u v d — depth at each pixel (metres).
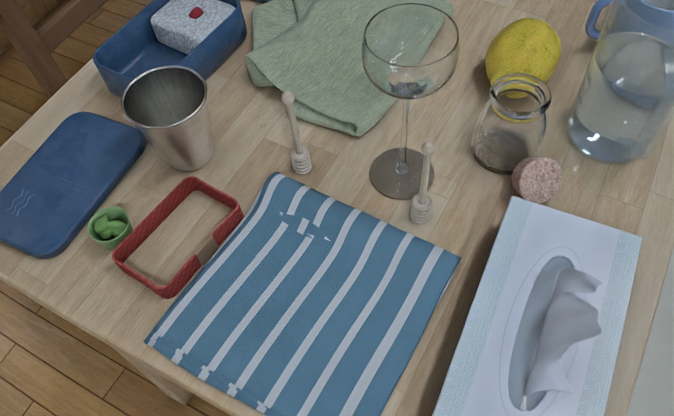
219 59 0.684
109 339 0.515
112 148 0.617
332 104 0.640
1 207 0.582
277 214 0.568
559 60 0.674
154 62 0.700
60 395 1.201
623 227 0.550
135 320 0.523
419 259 0.524
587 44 0.686
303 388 0.476
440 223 0.562
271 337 0.503
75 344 1.261
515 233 0.492
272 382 0.480
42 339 1.270
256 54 0.648
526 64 0.594
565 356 0.433
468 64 0.677
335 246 0.546
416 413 0.467
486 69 0.627
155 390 1.198
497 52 0.607
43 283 0.548
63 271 0.554
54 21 0.894
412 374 0.484
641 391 0.708
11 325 1.292
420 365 0.487
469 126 0.627
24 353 1.254
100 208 0.591
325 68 0.664
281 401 0.472
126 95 0.553
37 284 0.547
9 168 0.626
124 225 0.549
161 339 0.508
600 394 0.417
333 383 0.478
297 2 0.731
